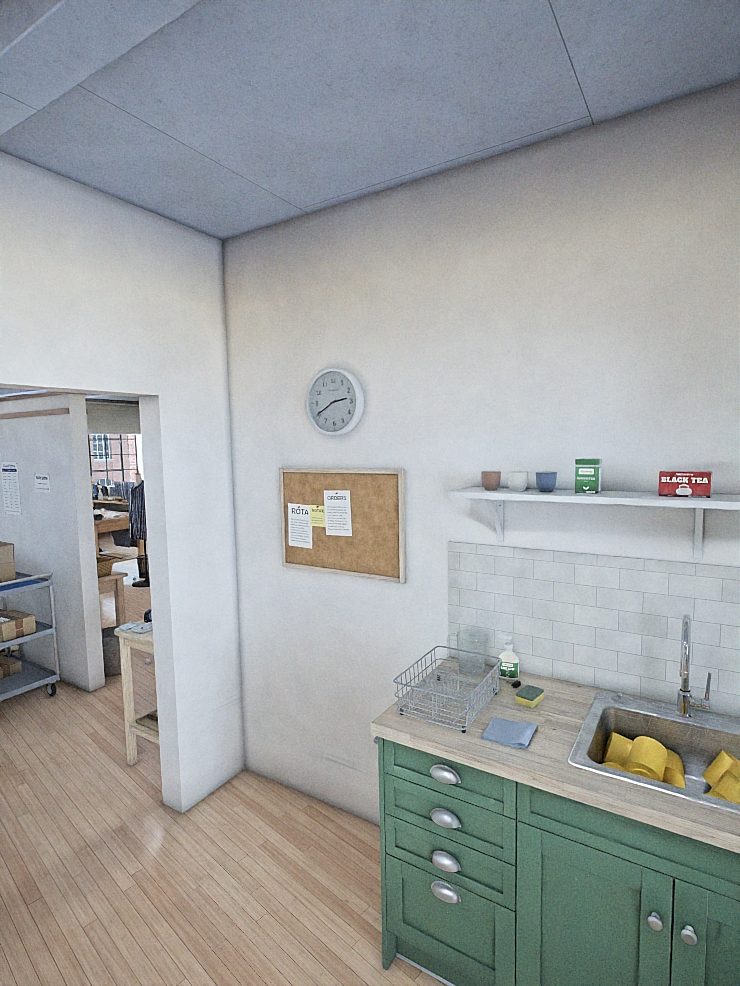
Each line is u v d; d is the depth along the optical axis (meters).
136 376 2.344
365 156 1.951
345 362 2.391
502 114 1.715
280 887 2.185
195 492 2.637
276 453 2.658
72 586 3.964
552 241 1.882
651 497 1.629
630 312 1.773
